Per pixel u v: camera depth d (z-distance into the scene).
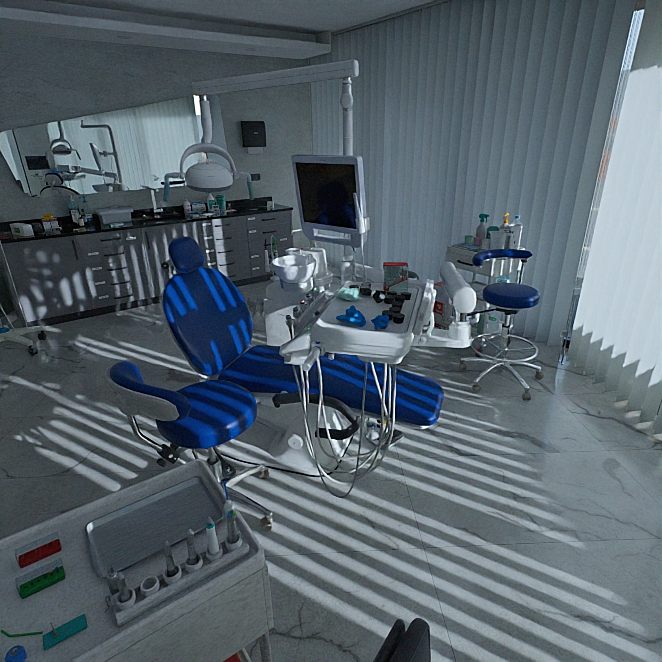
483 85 3.815
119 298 4.741
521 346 3.907
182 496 1.180
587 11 3.077
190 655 0.961
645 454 2.605
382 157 4.993
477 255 3.111
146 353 3.914
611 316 3.076
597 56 3.099
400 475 2.472
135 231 4.655
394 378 1.707
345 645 1.669
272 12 4.258
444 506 2.266
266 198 5.882
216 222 5.111
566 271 3.594
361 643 1.674
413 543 2.067
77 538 1.068
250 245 5.440
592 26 3.112
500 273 3.505
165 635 0.904
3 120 4.194
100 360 3.809
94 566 0.978
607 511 2.226
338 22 4.690
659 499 2.295
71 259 4.406
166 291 2.374
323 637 1.696
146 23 4.290
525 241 3.875
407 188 4.760
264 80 2.201
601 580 1.893
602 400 3.119
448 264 2.250
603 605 1.797
